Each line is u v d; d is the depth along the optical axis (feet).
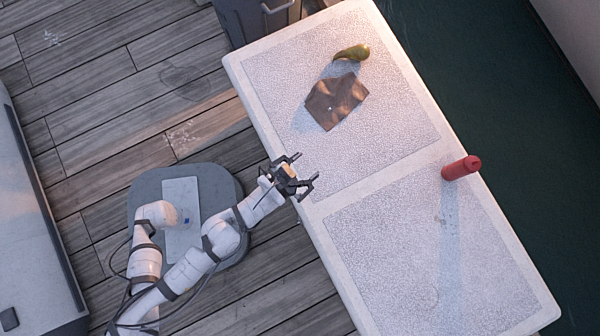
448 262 3.787
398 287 3.742
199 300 5.581
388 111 4.111
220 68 6.361
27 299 4.590
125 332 2.611
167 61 6.355
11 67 6.363
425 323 3.672
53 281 4.864
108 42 6.437
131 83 6.280
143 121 6.145
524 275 3.758
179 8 6.557
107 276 5.657
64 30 6.495
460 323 3.669
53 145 6.076
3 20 6.548
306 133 4.068
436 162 3.994
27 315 4.532
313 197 3.929
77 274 5.665
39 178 5.970
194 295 2.643
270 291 5.602
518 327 3.660
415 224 3.866
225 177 4.953
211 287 5.618
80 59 6.378
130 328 2.566
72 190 5.928
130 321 2.640
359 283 3.753
